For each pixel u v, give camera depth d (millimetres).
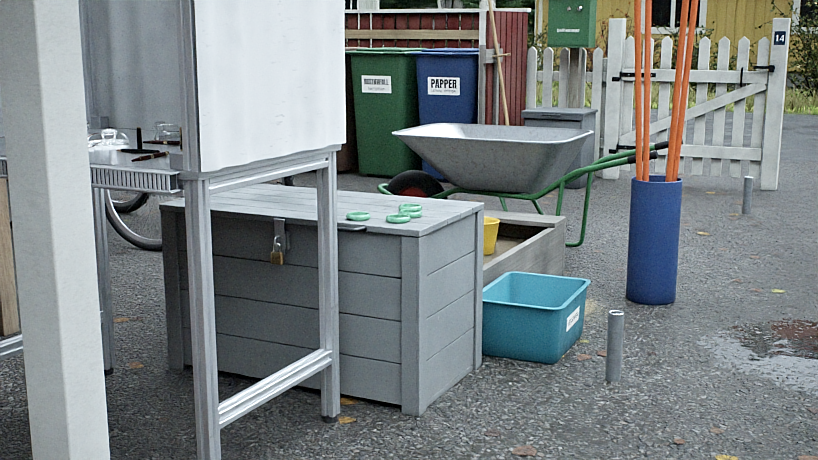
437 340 2876
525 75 7168
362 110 7042
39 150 1490
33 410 1608
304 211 2939
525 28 7075
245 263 2972
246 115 2193
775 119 6491
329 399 2721
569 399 2913
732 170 6711
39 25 1450
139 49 2864
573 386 3017
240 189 3331
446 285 2899
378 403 2882
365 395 2866
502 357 3276
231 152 2161
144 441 2620
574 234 5211
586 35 6714
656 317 3730
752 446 2587
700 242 4998
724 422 2743
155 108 2883
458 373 3050
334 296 2677
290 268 2900
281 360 2980
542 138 4898
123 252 4781
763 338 3479
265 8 2222
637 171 3837
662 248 3838
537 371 3148
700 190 6598
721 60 6607
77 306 1572
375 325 2804
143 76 2875
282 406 2860
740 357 3280
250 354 3030
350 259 2800
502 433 2670
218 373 3131
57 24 1480
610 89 6946
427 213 2905
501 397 2928
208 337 2185
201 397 2222
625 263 4576
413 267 2700
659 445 2593
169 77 2850
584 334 3525
